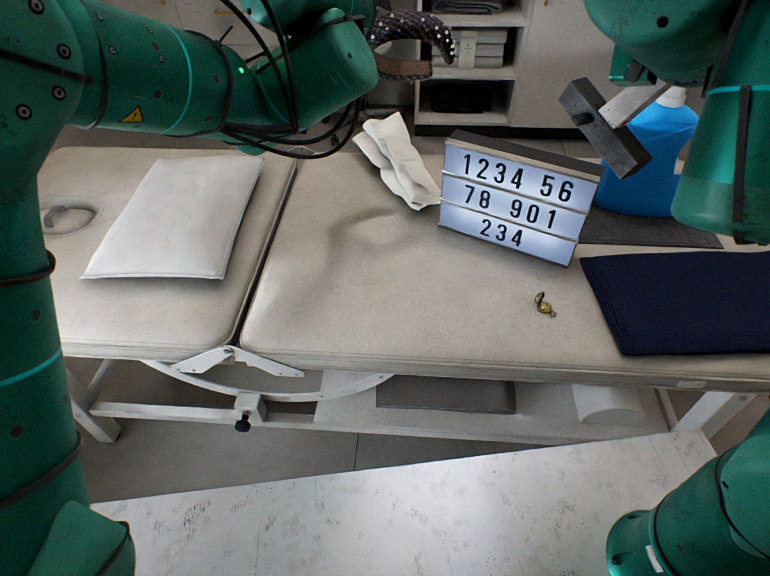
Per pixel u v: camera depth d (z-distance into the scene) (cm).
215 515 75.3
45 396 31.3
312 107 58.3
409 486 77.8
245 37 222.1
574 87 53.3
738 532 45.0
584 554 70.4
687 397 147.2
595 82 224.6
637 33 32.0
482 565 69.7
